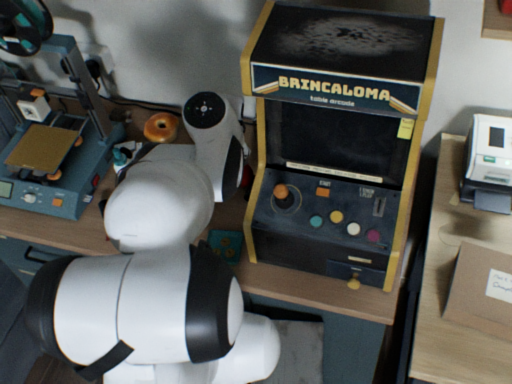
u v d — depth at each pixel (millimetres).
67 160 1401
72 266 537
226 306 510
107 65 1493
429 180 1535
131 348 506
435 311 1069
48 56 1584
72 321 507
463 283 1033
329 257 1132
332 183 1110
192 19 1319
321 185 1112
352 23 940
